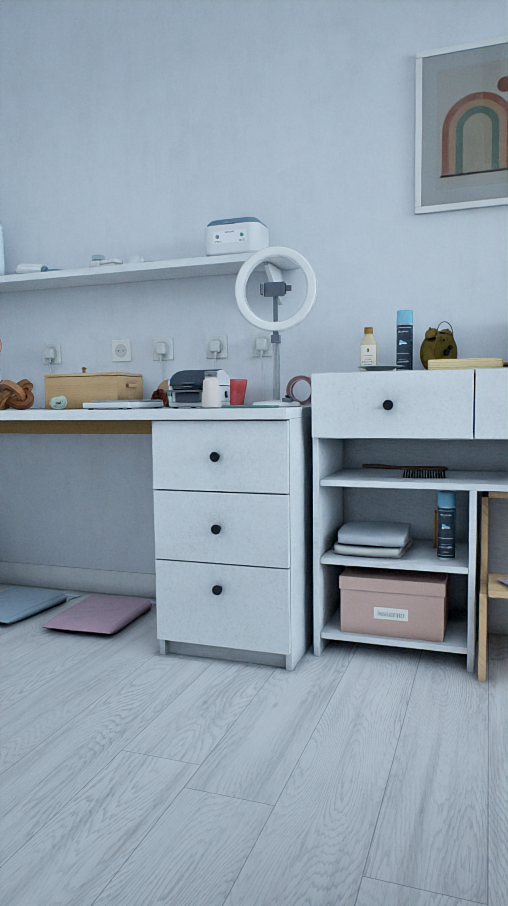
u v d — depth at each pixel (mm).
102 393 2375
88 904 1034
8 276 2493
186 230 2467
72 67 2568
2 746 1513
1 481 2851
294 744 1504
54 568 2782
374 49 2190
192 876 1091
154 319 2542
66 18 2559
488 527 2170
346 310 2293
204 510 1936
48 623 2263
